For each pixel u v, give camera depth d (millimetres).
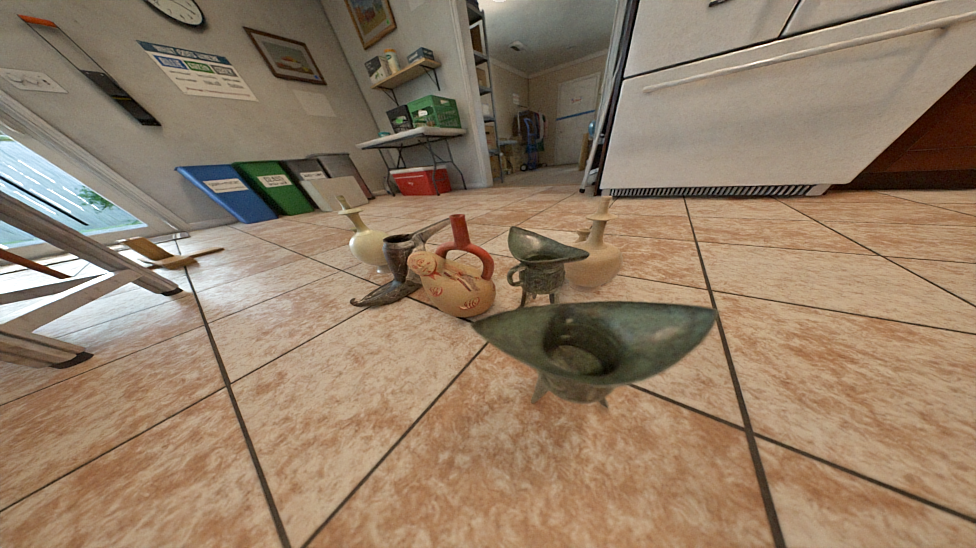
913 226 581
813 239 572
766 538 160
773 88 732
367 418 269
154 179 1620
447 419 258
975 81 642
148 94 1501
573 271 407
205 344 433
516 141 4107
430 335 391
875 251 491
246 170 1725
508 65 4192
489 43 3356
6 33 1147
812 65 671
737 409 237
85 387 363
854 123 702
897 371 255
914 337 292
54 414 321
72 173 1407
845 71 651
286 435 261
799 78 696
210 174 1587
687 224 768
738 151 870
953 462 185
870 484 179
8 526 210
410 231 1075
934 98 614
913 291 368
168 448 261
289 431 264
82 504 220
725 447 209
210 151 1781
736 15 677
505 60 3990
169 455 253
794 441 208
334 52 2191
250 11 1723
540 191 1844
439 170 2344
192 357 403
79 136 1368
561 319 193
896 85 628
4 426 311
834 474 186
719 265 504
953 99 674
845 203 798
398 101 2319
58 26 1219
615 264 379
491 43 3362
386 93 2225
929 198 756
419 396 288
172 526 198
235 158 1897
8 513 220
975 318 309
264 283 678
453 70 1837
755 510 173
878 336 299
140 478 235
